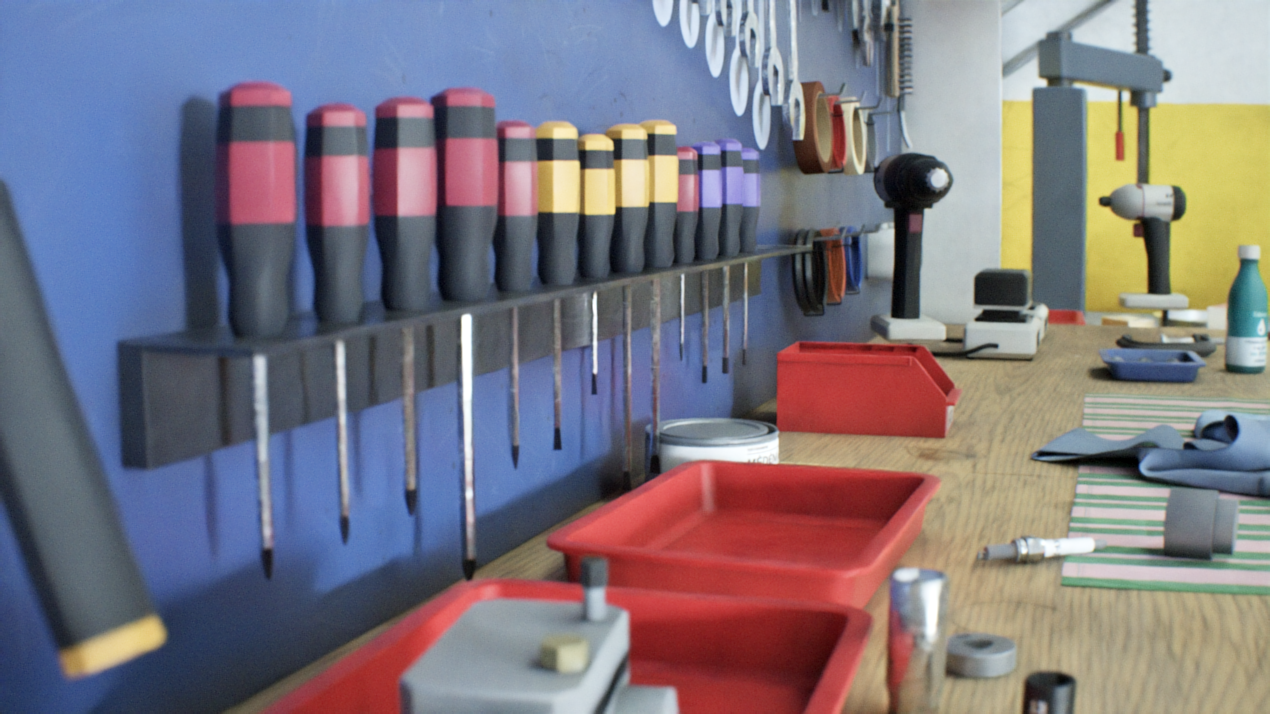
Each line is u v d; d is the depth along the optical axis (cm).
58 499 30.7
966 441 126.6
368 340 68.3
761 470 96.2
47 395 31.4
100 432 51.6
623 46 105.1
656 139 98.7
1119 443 120.3
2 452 30.5
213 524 58.8
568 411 97.2
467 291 70.9
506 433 87.6
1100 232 455.6
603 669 45.6
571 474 98.1
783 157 154.6
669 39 115.5
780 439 128.7
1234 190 438.6
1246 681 61.4
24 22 46.5
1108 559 84.0
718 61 129.2
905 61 213.8
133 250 53.2
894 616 58.1
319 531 67.0
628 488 96.8
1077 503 99.8
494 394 85.7
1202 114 439.8
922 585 57.2
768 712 59.6
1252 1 429.7
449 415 80.0
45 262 48.4
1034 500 101.8
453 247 70.6
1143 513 95.9
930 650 57.6
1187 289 447.3
